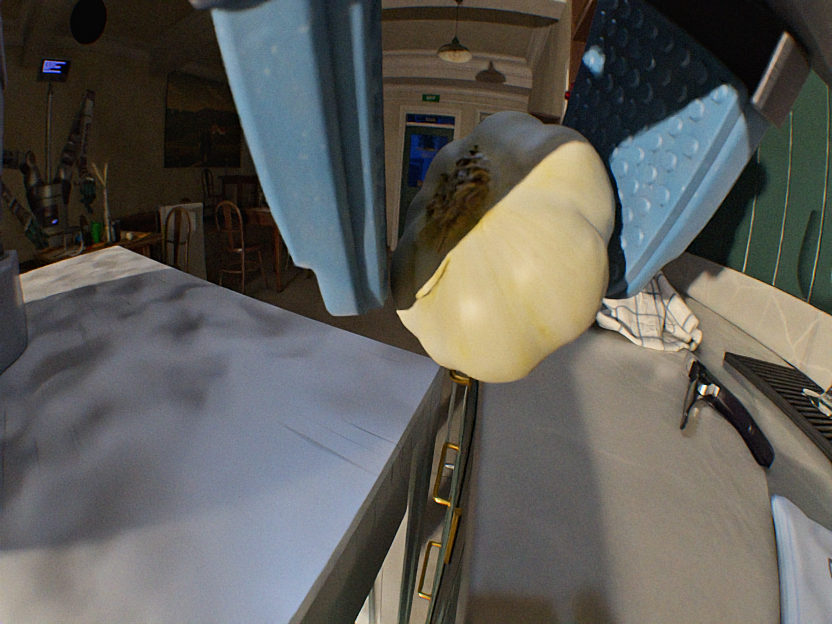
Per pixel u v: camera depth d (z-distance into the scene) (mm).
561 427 144
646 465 117
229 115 5205
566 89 2005
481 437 139
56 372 83
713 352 259
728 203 430
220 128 5056
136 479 62
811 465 81
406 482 126
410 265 56
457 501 292
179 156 4239
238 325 163
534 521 96
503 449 129
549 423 147
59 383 78
